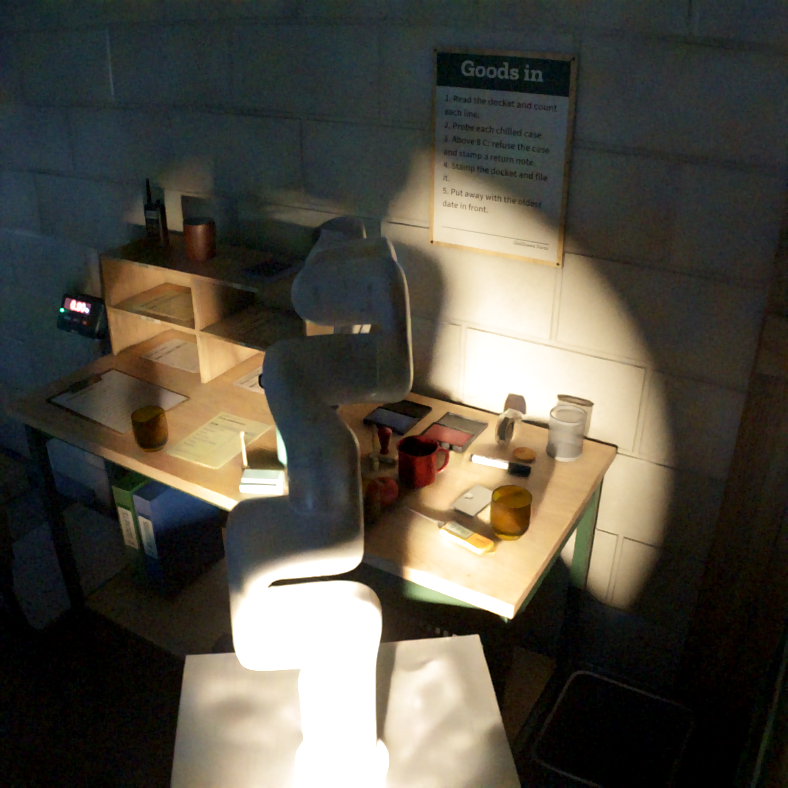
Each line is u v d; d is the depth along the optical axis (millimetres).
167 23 1994
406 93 1740
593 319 1735
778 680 1211
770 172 1425
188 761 1054
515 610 1368
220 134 2051
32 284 2755
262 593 898
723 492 1673
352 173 1897
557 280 1746
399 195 1857
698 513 1789
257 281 1893
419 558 1464
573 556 1932
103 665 2398
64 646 2462
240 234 2159
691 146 1480
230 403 1988
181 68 2027
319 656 894
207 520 2390
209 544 2425
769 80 1355
